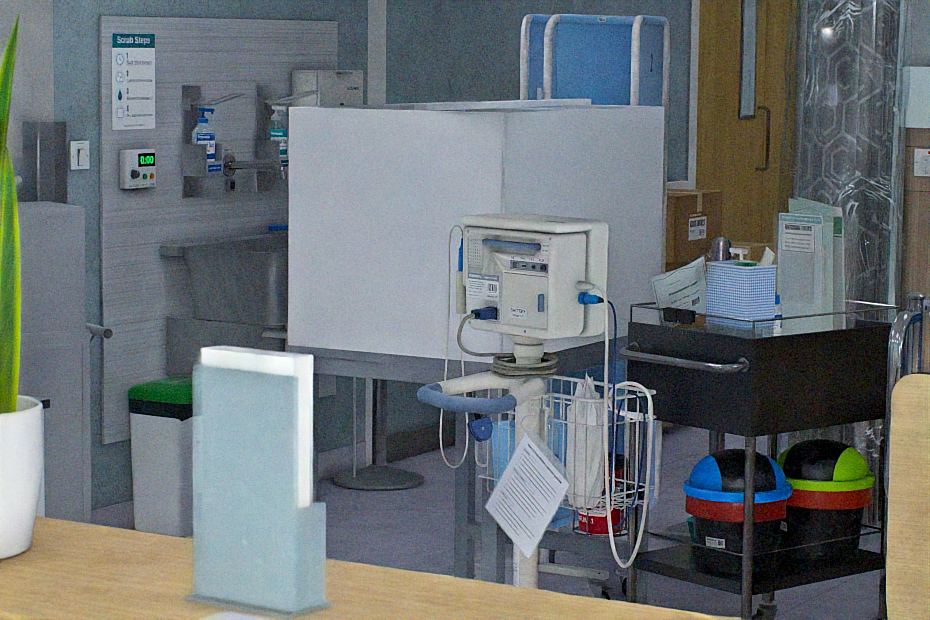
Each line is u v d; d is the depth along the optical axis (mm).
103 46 7178
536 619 1937
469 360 5565
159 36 7407
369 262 5682
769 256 5446
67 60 7058
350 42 8350
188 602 1983
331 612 1954
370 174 5657
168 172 7492
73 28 7072
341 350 5753
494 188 5488
